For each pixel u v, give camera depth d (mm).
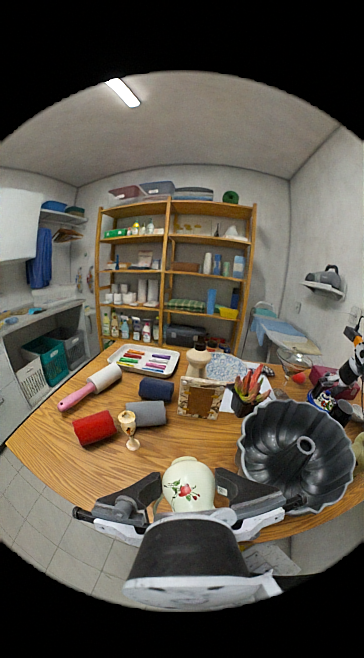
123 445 289
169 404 420
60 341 1492
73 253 1812
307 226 944
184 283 1760
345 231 503
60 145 393
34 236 934
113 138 586
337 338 703
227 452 292
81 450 252
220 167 1129
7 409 738
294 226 1183
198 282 1729
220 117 362
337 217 531
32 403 1060
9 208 495
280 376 569
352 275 539
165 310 1545
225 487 119
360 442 156
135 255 1721
